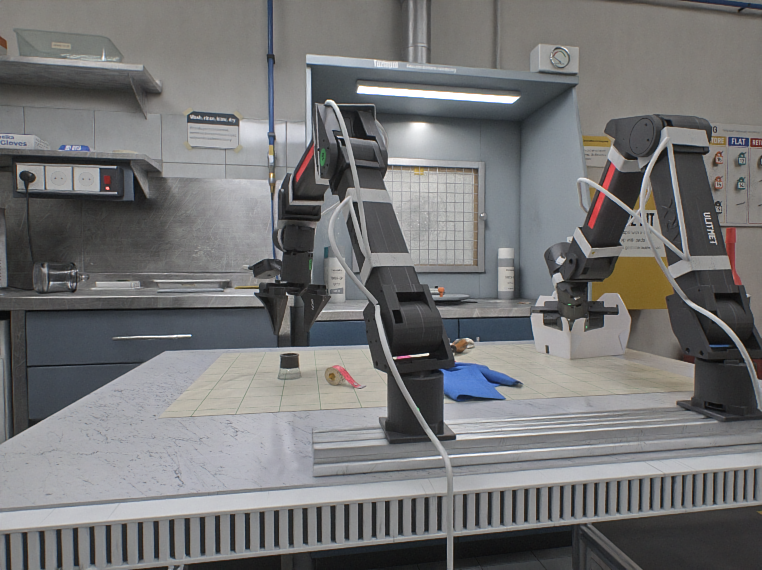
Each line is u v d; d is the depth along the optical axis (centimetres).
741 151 234.8
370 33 201.4
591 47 219.8
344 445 45.4
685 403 57.5
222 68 191.3
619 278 194.4
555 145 171.3
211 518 39.3
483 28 210.2
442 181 193.9
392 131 188.6
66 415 64.7
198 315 130.9
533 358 106.2
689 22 228.5
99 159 166.3
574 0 217.5
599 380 84.6
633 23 223.2
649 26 224.8
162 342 129.5
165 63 187.5
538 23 214.8
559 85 160.1
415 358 51.2
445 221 192.8
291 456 50.2
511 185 198.3
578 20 218.2
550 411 66.2
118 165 169.5
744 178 231.1
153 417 63.8
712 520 176.7
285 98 196.1
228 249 193.4
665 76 227.2
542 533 151.4
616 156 71.3
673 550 157.7
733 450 51.7
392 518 42.0
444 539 145.5
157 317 129.1
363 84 155.1
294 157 197.6
